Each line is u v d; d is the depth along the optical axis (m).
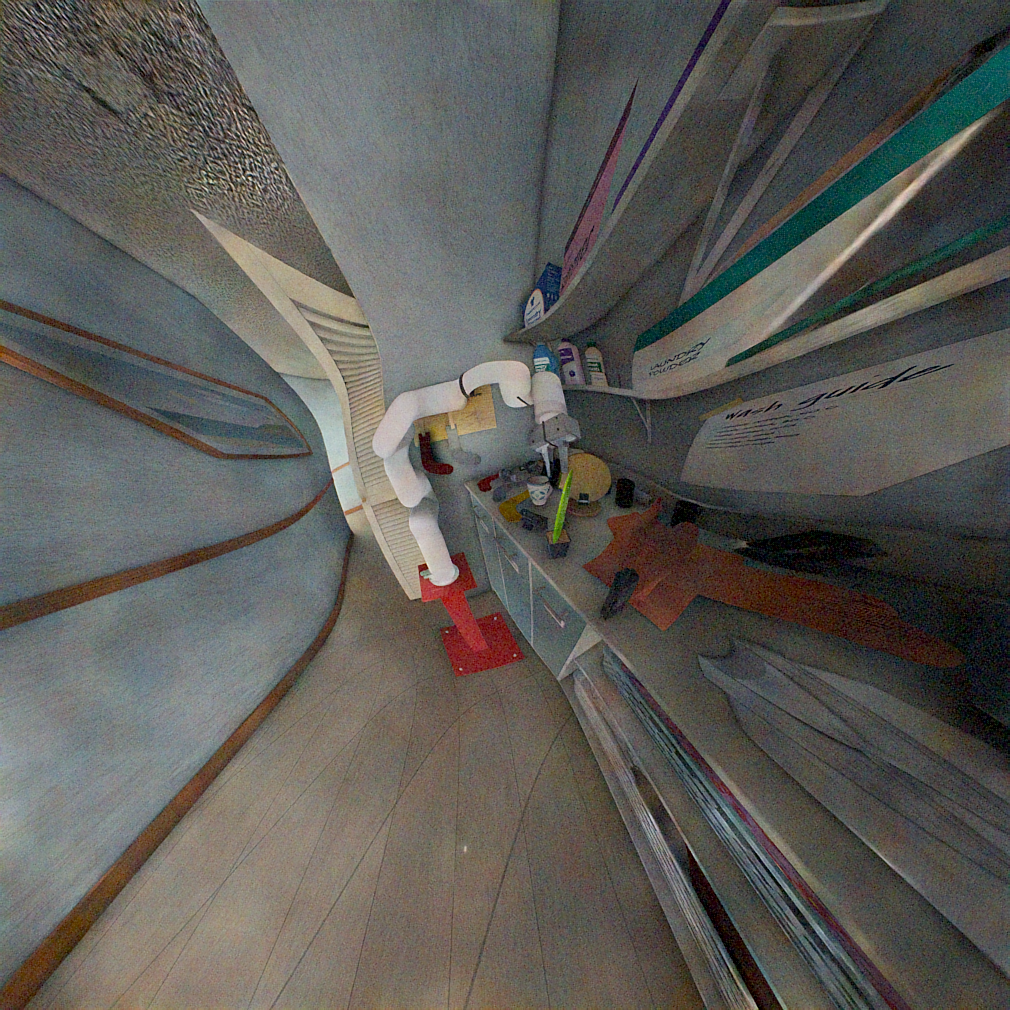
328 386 2.339
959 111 0.291
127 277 1.317
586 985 0.581
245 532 0.996
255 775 0.866
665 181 0.406
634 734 0.449
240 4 0.580
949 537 0.396
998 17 0.382
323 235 0.662
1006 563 0.388
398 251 0.668
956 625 0.363
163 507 0.898
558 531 0.555
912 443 0.391
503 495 0.986
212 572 0.903
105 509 0.846
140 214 1.215
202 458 1.022
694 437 0.502
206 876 0.781
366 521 2.965
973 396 0.375
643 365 0.424
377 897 0.653
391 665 0.988
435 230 0.692
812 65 0.412
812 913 0.320
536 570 0.676
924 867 0.224
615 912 0.602
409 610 1.488
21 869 0.759
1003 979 0.213
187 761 0.870
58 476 0.841
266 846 0.761
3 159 1.225
